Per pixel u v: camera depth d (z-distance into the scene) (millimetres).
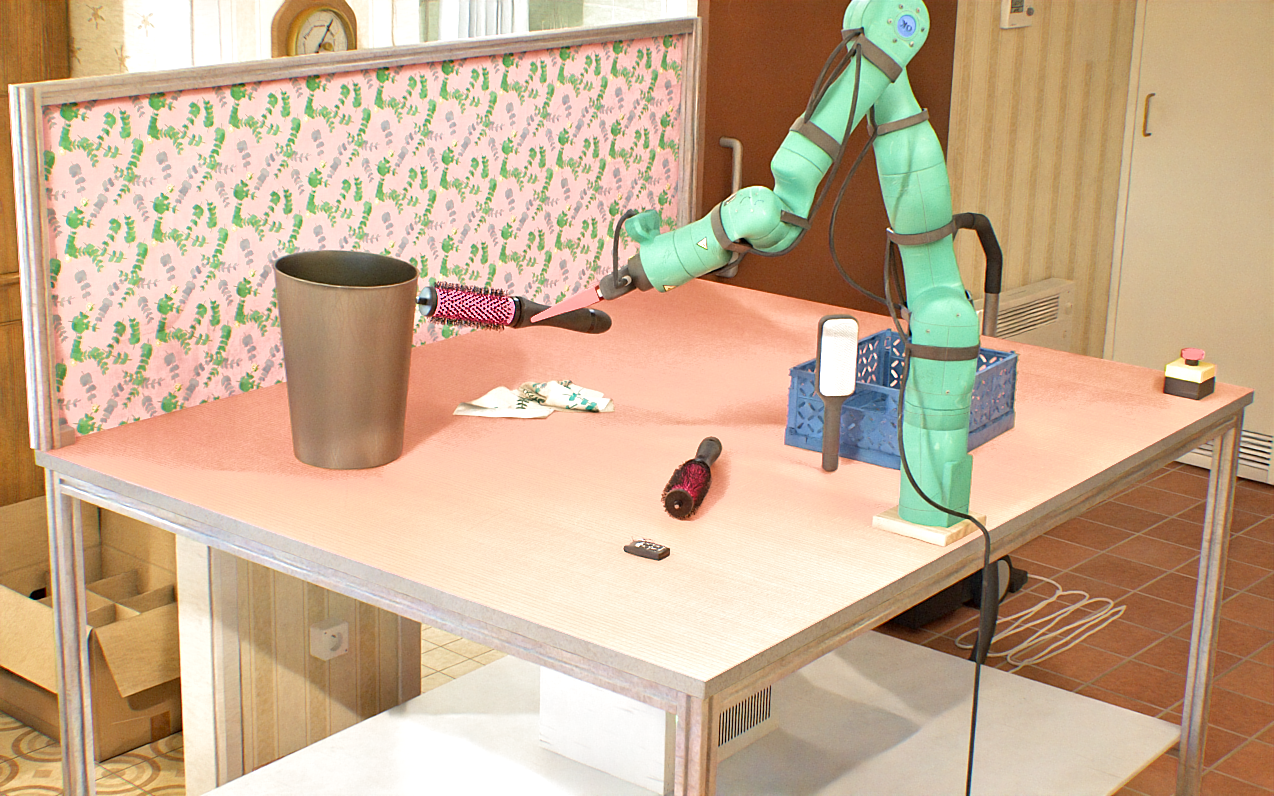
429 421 3302
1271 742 4307
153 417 3283
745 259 4681
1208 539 3688
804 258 4858
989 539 2804
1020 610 4990
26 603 4123
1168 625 4921
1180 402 3528
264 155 3367
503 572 2659
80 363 3149
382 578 2662
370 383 2998
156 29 3507
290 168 3419
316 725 4013
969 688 3981
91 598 4243
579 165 4033
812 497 2985
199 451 3118
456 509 2892
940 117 5185
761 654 2434
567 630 2477
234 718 3828
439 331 3798
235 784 3512
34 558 4321
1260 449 5966
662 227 4296
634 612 2538
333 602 3979
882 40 2627
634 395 3481
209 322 3343
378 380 3002
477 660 4611
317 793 3488
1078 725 3831
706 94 4450
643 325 3956
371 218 3596
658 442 3225
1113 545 5457
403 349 3019
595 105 4037
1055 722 3841
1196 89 5880
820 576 2675
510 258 3920
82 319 3136
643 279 2700
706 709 2377
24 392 4297
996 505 2972
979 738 3766
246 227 3367
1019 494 3023
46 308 3045
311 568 2778
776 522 2875
